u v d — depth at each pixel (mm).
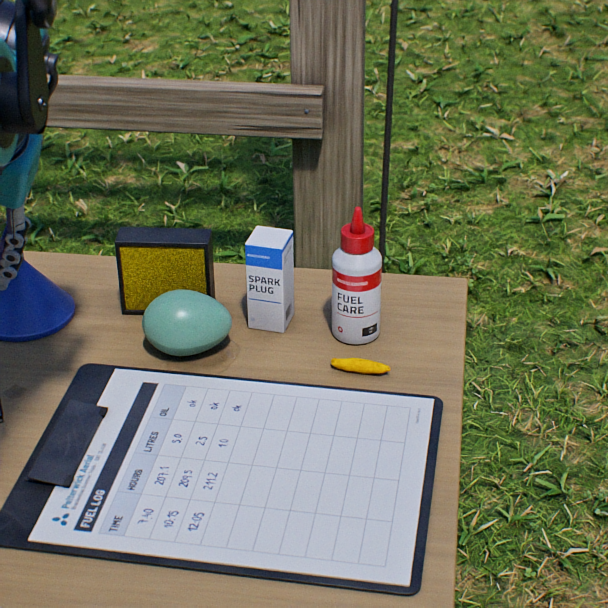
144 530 903
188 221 2514
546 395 2029
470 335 2180
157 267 1127
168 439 992
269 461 967
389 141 2154
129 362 1091
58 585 864
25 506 929
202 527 905
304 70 2105
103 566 879
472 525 1749
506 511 1794
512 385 2053
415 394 1040
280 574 866
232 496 934
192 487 943
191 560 878
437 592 853
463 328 1129
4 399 1048
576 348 2141
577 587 1665
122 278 1136
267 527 904
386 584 856
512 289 2288
